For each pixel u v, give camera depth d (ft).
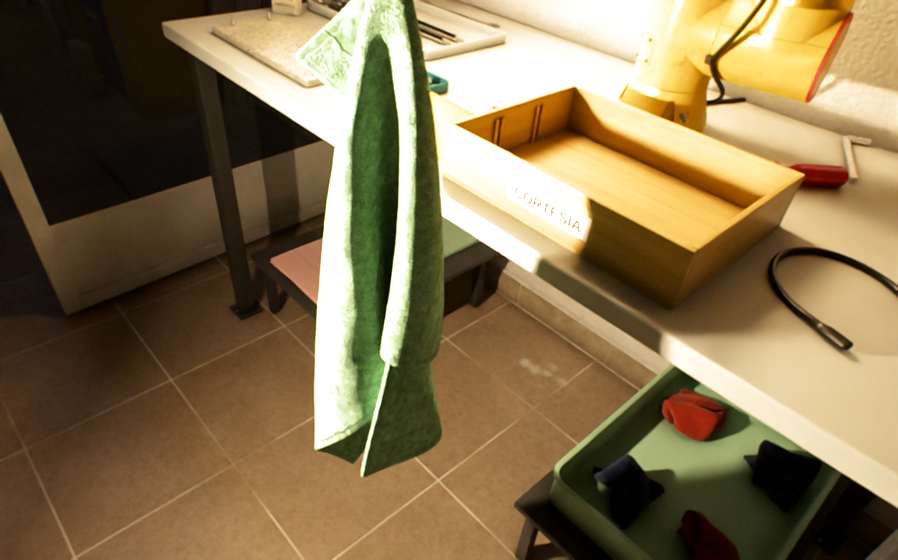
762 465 3.685
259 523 4.018
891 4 3.008
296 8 4.337
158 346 5.206
